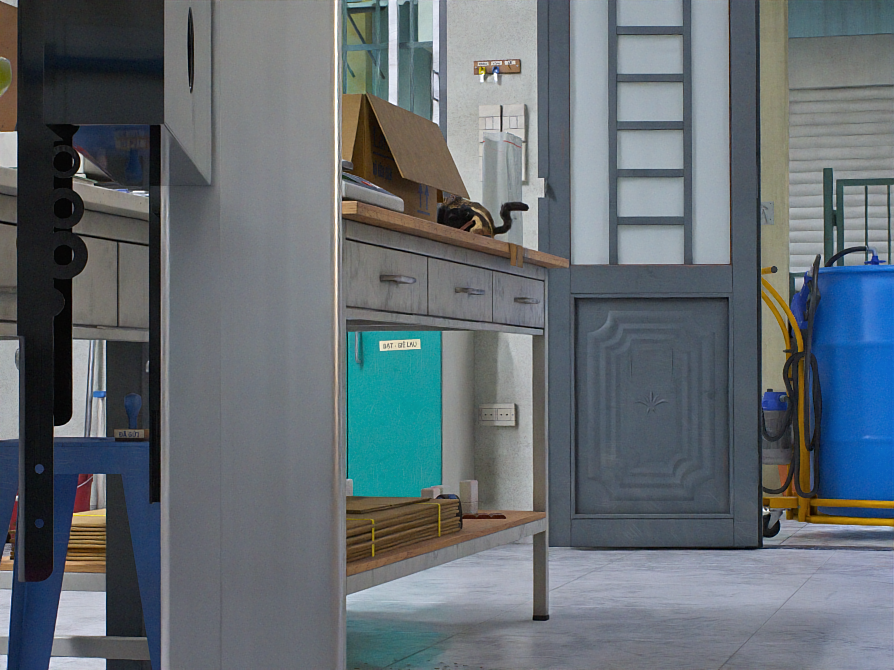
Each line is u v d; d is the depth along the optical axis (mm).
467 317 4016
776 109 9156
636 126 6627
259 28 1420
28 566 1130
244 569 1412
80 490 6675
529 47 6879
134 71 1061
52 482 1131
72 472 2754
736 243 6609
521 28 6887
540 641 4303
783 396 7054
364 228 3368
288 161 1418
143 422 3212
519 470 6862
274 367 1415
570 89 6647
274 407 1415
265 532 1413
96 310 2499
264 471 1414
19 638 3059
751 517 6592
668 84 6647
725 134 6644
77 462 2755
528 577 5706
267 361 1415
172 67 1108
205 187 1416
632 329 6620
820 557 6325
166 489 1412
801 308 7151
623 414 6617
